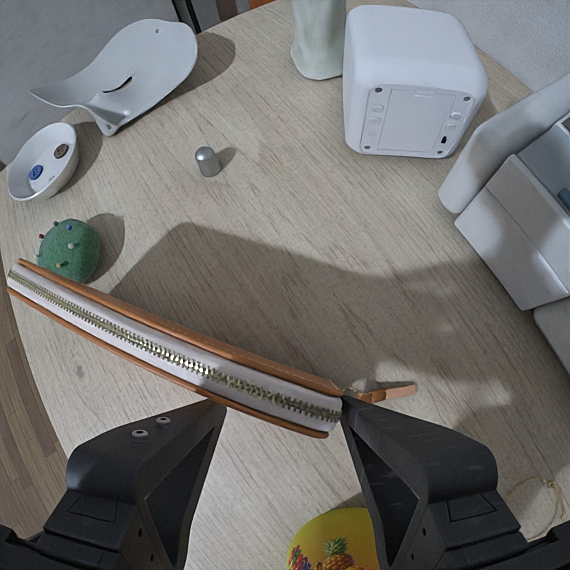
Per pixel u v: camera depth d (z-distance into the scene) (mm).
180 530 78
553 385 175
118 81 282
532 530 149
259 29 286
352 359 194
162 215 232
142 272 221
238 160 239
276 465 181
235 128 248
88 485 57
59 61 857
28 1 603
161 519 80
